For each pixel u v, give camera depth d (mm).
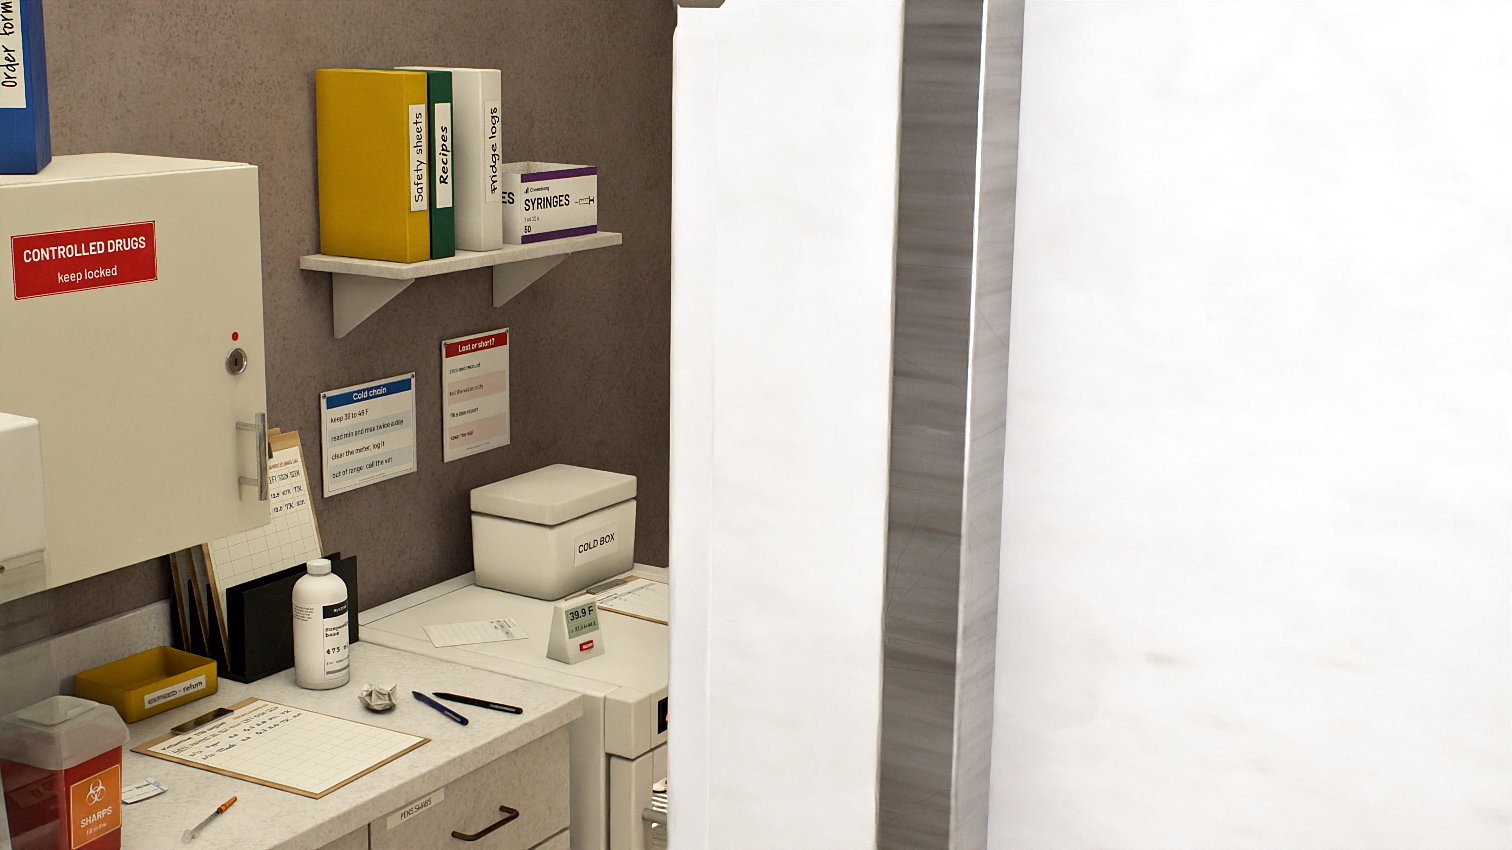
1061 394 512
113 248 2216
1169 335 494
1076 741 528
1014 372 518
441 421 3175
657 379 3710
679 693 594
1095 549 515
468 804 2468
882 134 527
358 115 2785
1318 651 488
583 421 3518
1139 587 510
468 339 3197
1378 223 463
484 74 2878
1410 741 480
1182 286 490
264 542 2725
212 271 2350
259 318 2426
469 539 3276
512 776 2542
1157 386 498
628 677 2745
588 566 3149
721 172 555
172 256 2293
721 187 556
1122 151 492
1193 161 483
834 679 565
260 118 2751
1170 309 493
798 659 570
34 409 2150
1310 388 478
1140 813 521
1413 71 453
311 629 2596
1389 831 487
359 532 3037
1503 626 464
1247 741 502
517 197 3008
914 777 527
